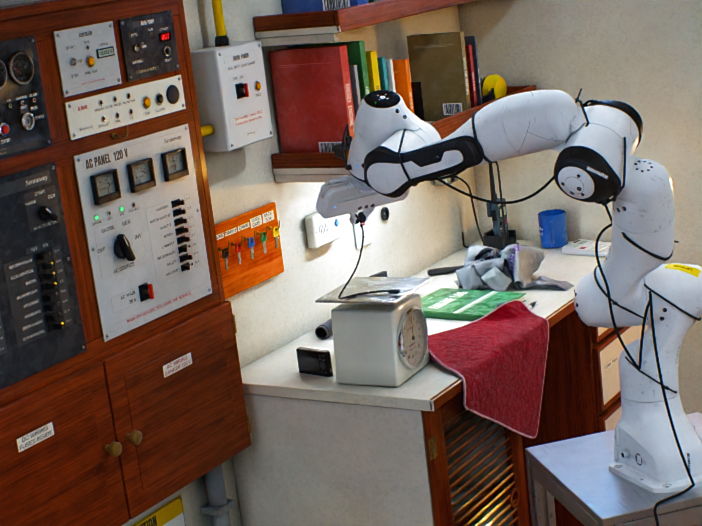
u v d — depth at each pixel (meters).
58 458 2.556
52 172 2.545
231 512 3.209
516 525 3.263
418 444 2.912
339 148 2.851
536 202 4.080
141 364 2.745
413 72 3.740
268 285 3.306
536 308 3.411
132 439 2.692
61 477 2.564
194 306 2.907
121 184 2.702
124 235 2.682
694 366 3.950
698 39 3.700
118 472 2.697
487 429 3.287
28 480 2.494
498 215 3.979
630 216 2.457
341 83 3.180
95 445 2.639
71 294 2.595
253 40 3.109
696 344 3.929
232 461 3.207
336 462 3.042
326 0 3.246
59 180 2.567
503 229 4.008
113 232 2.687
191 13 3.038
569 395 3.699
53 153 2.551
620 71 3.839
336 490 3.062
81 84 2.601
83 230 2.624
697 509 2.532
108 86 2.664
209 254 2.945
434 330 3.330
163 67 2.797
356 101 3.233
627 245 2.501
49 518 2.541
